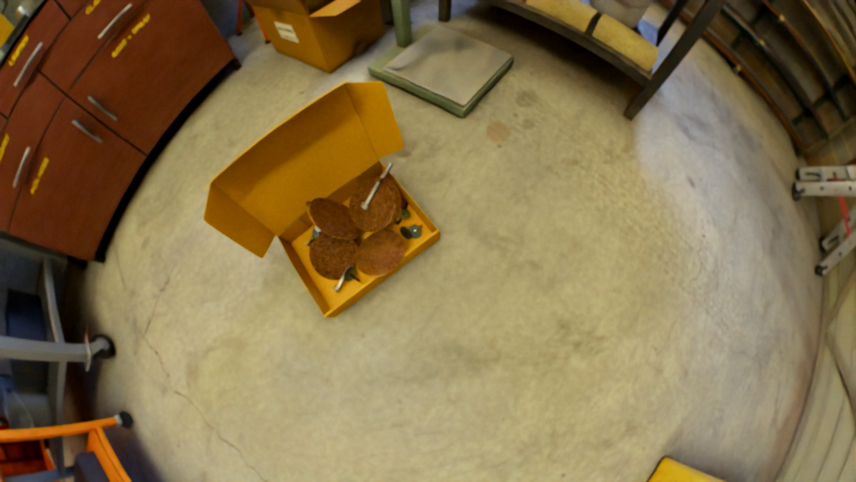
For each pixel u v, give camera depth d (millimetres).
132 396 561
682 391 535
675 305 609
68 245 482
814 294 508
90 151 465
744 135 789
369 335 629
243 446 546
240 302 655
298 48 798
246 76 893
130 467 461
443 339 622
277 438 558
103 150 521
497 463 534
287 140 469
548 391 578
